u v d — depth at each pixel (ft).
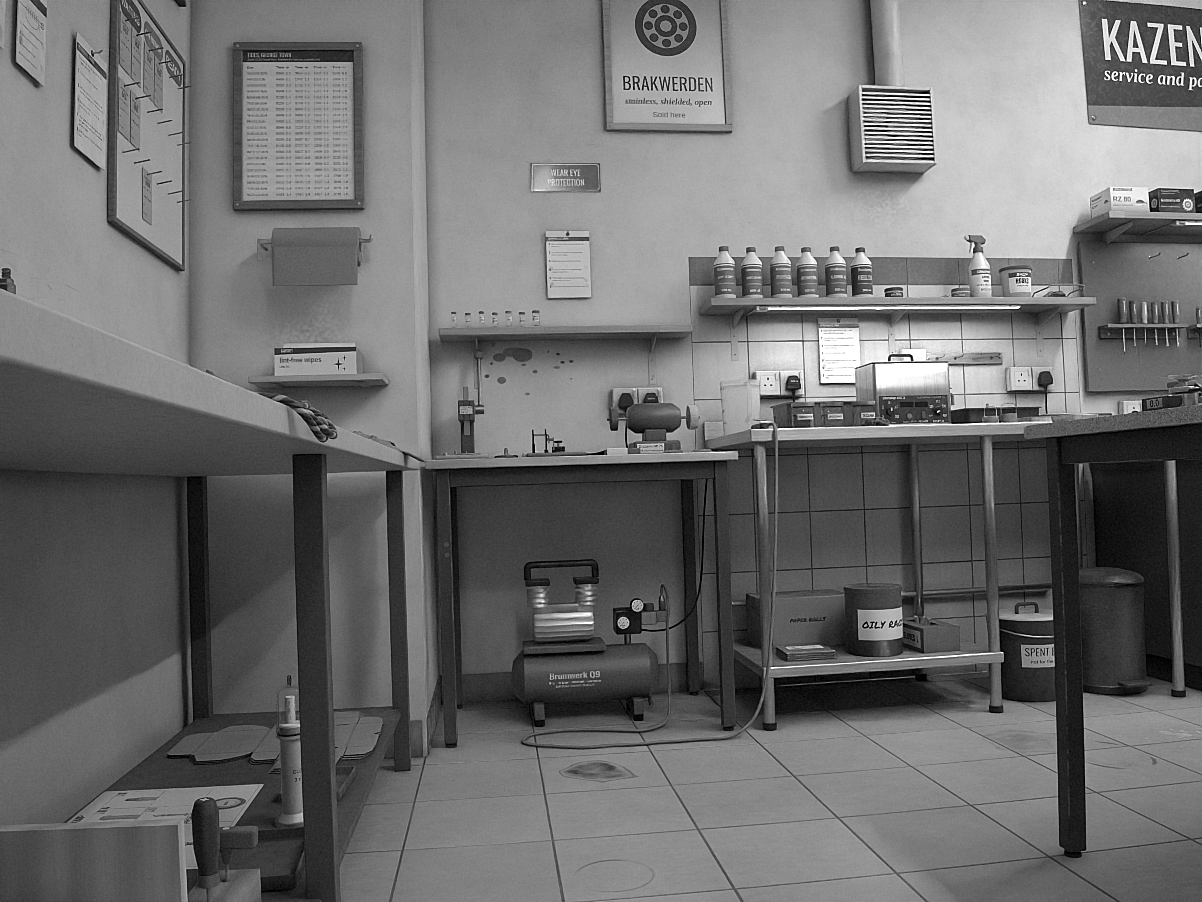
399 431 8.439
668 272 10.851
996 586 9.184
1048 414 10.276
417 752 8.332
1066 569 5.626
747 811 6.692
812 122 11.119
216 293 8.303
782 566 10.867
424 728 8.363
